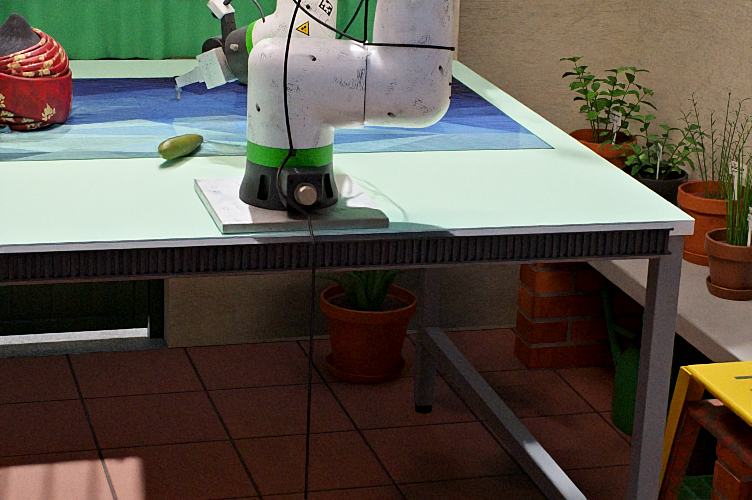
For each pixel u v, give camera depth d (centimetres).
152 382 431.5
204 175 293.5
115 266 255.1
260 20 303.7
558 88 463.5
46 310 451.5
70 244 255.2
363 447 399.7
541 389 438.4
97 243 256.2
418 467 390.7
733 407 301.0
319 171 266.3
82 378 431.9
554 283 444.2
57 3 375.8
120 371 437.4
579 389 439.5
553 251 272.8
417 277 468.4
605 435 412.5
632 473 296.4
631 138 437.9
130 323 457.4
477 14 450.9
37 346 450.8
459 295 473.5
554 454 400.7
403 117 267.7
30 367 437.3
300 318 462.5
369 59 266.3
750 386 309.1
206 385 431.1
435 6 265.6
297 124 266.7
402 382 438.8
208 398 423.6
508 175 302.2
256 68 266.7
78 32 377.9
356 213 270.1
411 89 265.4
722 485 349.8
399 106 266.3
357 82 264.7
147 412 413.5
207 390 428.5
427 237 266.5
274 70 265.1
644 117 463.4
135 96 347.1
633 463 295.9
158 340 458.8
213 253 258.5
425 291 410.7
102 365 440.8
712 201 381.7
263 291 457.2
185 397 423.3
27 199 275.2
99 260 254.2
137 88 354.1
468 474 388.3
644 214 282.6
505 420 361.6
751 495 344.1
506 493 379.8
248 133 271.5
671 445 320.7
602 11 460.4
